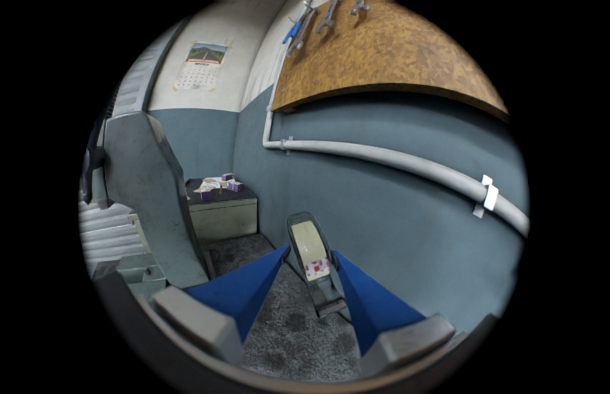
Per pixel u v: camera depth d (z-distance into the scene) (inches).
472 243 2.41
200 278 7.16
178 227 5.31
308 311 8.47
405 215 5.17
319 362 4.51
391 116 4.71
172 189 4.53
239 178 25.79
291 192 11.87
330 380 3.17
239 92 22.55
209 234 14.11
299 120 9.84
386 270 6.02
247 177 21.30
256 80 17.16
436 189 3.85
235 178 26.71
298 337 6.26
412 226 4.92
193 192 14.67
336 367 4.09
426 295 4.01
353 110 6.21
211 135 23.77
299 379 3.25
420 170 3.83
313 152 9.22
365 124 5.92
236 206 15.54
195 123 19.68
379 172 5.94
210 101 19.32
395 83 3.03
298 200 11.24
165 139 4.17
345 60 4.14
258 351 4.71
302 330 6.83
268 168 14.83
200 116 19.67
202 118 20.25
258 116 16.32
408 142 4.47
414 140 4.21
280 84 8.94
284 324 7.10
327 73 5.27
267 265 2.56
